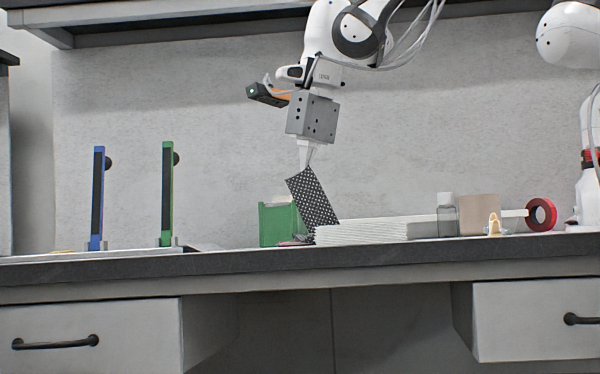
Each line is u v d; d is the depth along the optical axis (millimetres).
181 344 1278
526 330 1215
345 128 1935
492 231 1280
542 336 1212
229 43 1983
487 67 1911
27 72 2144
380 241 1330
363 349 1994
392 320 1992
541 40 1305
